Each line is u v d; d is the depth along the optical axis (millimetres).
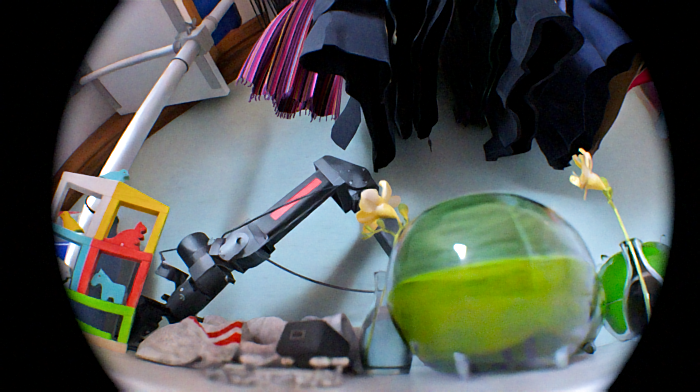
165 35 792
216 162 896
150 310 377
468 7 502
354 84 514
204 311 630
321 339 193
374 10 479
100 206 286
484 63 590
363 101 556
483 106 639
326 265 664
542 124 631
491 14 497
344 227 714
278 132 939
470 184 743
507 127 595
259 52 558
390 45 541
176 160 927
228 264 491
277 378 113
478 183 742
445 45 836
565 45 380
